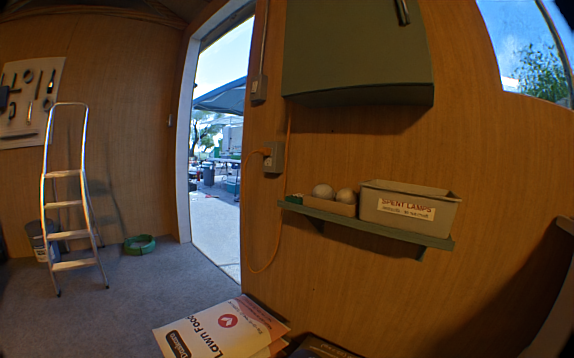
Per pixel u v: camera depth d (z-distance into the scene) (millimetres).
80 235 788
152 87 1505
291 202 540
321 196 491
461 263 347
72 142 1016
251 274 950
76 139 1042
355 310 570
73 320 465
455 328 322
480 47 243
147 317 755
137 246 1486
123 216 1483
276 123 755
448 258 376
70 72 826
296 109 685
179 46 1582
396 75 313
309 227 687
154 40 1360
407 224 332
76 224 1102
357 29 346
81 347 349
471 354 246
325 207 467
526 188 215
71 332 386
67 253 983
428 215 300
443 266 384
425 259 422
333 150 603
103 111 1195
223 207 3068
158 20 1277
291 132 709
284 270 787
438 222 288
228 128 10431
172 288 1063
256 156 847
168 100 1666
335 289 625
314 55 434
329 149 612
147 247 1404
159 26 1338
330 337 641
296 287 749
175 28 1471
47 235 607
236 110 6369
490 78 251
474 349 246
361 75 364
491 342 207
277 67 727
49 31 447
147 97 1494
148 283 1044
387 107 473
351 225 396
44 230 578
